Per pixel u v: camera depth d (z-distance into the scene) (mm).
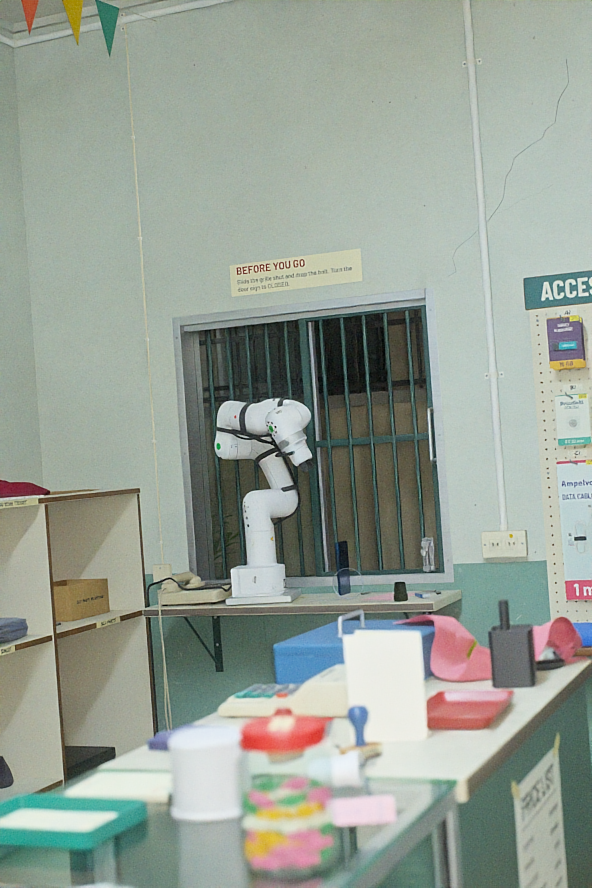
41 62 4107
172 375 3962
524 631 2189
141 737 4005
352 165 3731
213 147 3893
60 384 4110
